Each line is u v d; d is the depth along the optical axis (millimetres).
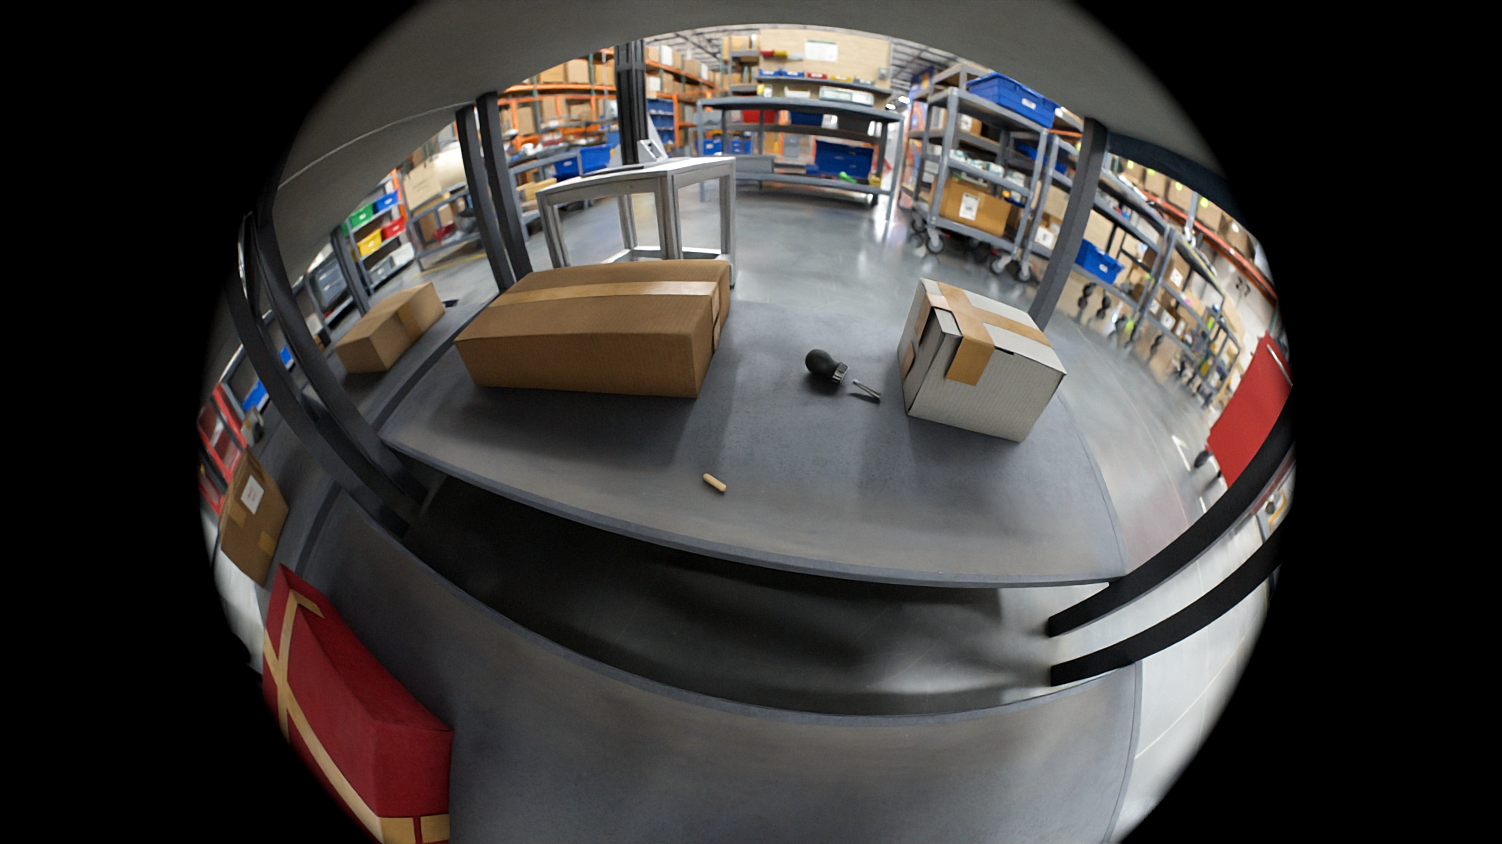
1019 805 113
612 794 169
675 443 431
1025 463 409
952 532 346
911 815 147
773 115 2317
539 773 168
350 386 570
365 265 2165
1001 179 1134
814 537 349
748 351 561
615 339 413
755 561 338
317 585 204
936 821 134
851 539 346
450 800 102
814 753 206
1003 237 1477
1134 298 1306
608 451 421
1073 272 2404
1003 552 323
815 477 399
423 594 266
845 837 141
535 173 4442
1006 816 109
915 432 447
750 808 170
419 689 186
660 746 209
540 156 1842
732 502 377
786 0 203
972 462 412
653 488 387
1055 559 306
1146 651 156
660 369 445
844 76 1710
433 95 199
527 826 118
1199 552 119
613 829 142
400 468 492
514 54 221
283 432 440
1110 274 1220
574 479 392
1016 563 311
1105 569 279
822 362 489
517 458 410
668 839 142
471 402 488
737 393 492
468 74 205
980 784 151
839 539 347
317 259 1135
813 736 217
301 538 241
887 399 490
